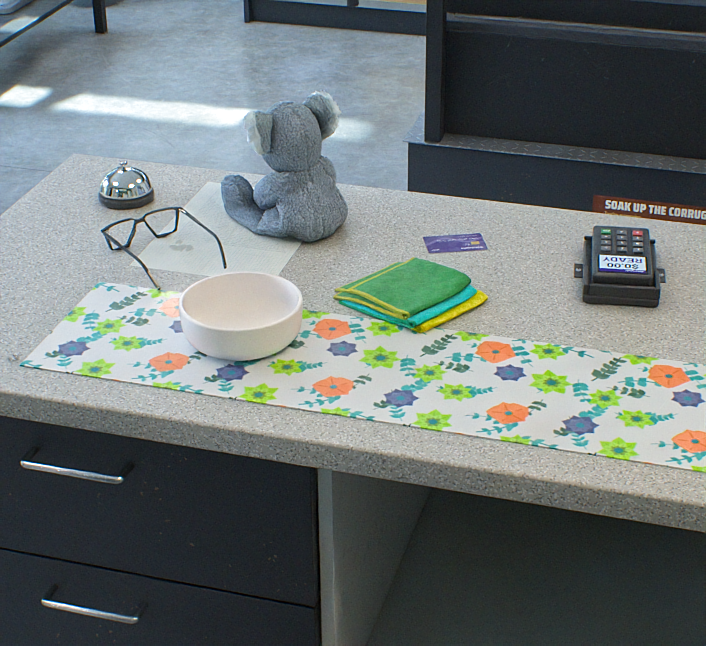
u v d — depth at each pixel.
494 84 3.345
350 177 4.598
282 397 1.694
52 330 1.841
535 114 3.352
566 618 2.022
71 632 1.904
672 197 3.290
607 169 3.303
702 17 3.179
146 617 1.850
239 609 1.796
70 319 1.862
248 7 5.957
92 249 2.042
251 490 1.697
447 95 3.392
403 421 1.648
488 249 2.034
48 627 1.912
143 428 1.679
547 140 3.375
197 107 5.147
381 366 1.754
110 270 1.985
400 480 1.609
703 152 3.281
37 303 1.904
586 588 2.078
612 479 1.550
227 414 1.667
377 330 1.831
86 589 1.857
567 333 1.825
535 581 2.093
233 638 1.824
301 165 2.024
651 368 1.746
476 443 1.611
